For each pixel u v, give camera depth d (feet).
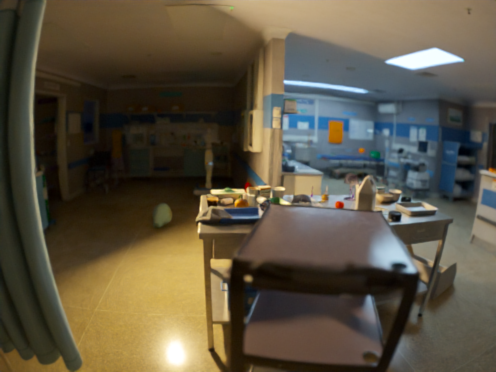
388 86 19.886
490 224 9.594
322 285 2.683
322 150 28.624
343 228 3.584
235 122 24.250
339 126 28.189
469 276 7.939
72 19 7.120
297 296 4.207
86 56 12.218
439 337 5.306
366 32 8.999
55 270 8.108
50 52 10.164
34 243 2.897
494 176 9.243
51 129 17.114
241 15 8.567
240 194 6.840
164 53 13.615
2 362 3.575
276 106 10.617
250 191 7.003
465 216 15.111
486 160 17.585
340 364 2.666
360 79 18.796
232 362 2.955
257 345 3.106
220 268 7.754
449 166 18.731
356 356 2.794
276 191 7.173
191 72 19.458
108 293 7.394
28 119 2.673
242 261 2.664
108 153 20.167
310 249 2.953
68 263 8.753
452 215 15.424
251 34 10.738
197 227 13.410
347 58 13.382
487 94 14.029
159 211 13.043
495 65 8.180
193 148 23.755
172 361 5.143
